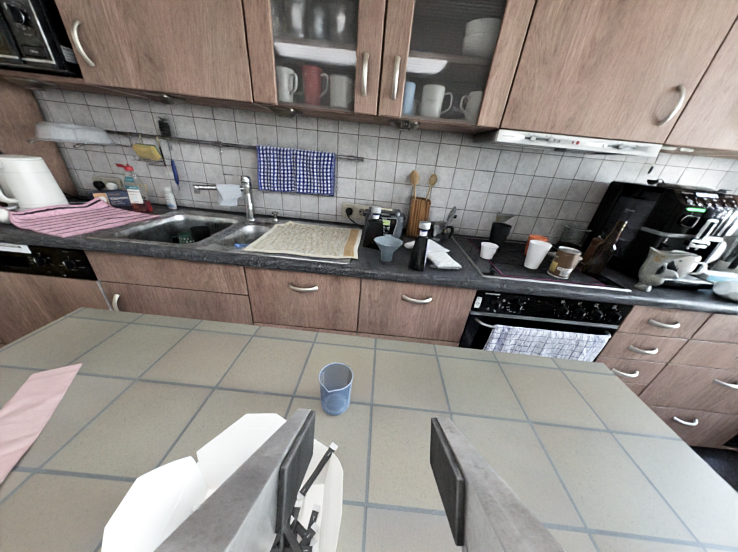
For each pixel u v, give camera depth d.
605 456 0.543
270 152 1.226
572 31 0.782
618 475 0.512
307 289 0.947
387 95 0.875
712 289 1.046
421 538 0.400
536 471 0.503
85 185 1.391
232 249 0.959
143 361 0.651
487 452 0.527
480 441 0.546
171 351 0.688
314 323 1.056
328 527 0.335
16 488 0.412
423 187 1.323
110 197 1.275
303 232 1.224
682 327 0.991
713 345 1.025
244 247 1.008
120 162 1.327
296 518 0.391
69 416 0.516
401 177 1.304
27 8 0.786
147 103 1.199
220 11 0.793
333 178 1.292
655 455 0.556
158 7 0.795
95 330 0.732
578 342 0.979
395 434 0.542
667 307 0.931
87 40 0.841
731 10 0.751
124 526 0.294
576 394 0.685
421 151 1.245
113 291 1.020
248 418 0.382
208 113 1.206
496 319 1.009
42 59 0.843
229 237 1.128
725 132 0.889
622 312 0.970
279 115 0.968
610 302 0.933
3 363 0.611
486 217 1.383
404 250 1.129
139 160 1.206
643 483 0.504
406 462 0.495
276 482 0.065
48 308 1.074
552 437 0.570
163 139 1.230
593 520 0.443
